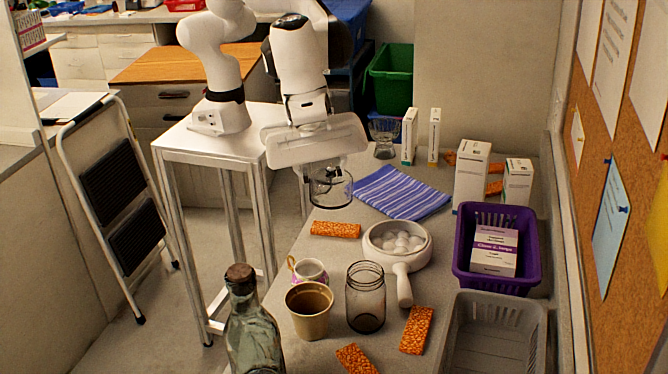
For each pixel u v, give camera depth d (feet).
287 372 3.154
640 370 1.574
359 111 12.160
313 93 3.217
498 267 3.697
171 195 5.946
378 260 3.803
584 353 2.528
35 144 6.023
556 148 4.430
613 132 2.321
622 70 2.224
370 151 5.429
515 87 5.190
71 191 6.717
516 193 4.129
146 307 8.003
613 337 1.951
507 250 3.825
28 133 5.956
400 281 3.627
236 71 5.518
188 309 7.932
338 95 10.865
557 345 2.953
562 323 2.938
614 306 2.006
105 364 7.057
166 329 7.596
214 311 7.249
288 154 3.451
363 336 3.365
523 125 5.368
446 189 4.751
